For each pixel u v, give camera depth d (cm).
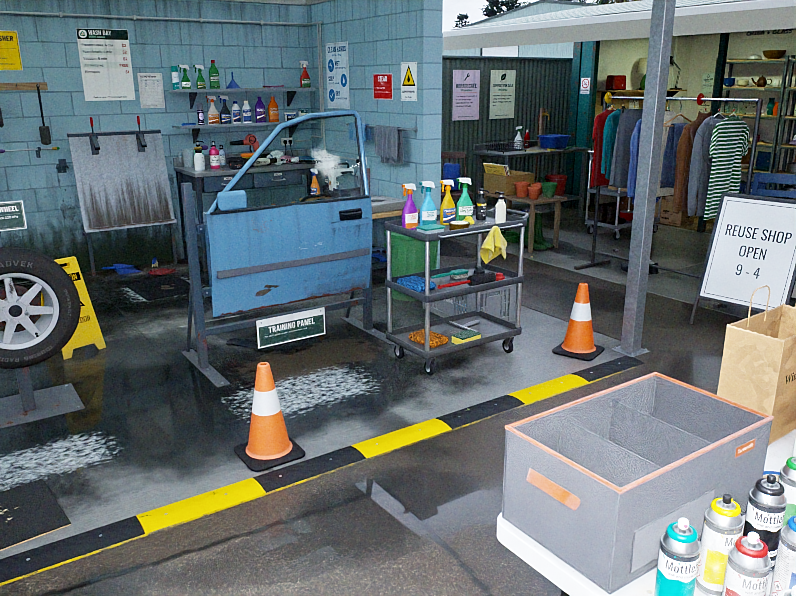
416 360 435.3
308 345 461.0
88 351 453.3
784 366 176.9
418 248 537.1
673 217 837.9
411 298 551.3
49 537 266.8
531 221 697.5
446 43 757.1
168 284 601.5
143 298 564.5
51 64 587.6
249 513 281.3
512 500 149.0
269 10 680.1
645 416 157.2
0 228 342.7
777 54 893.2
